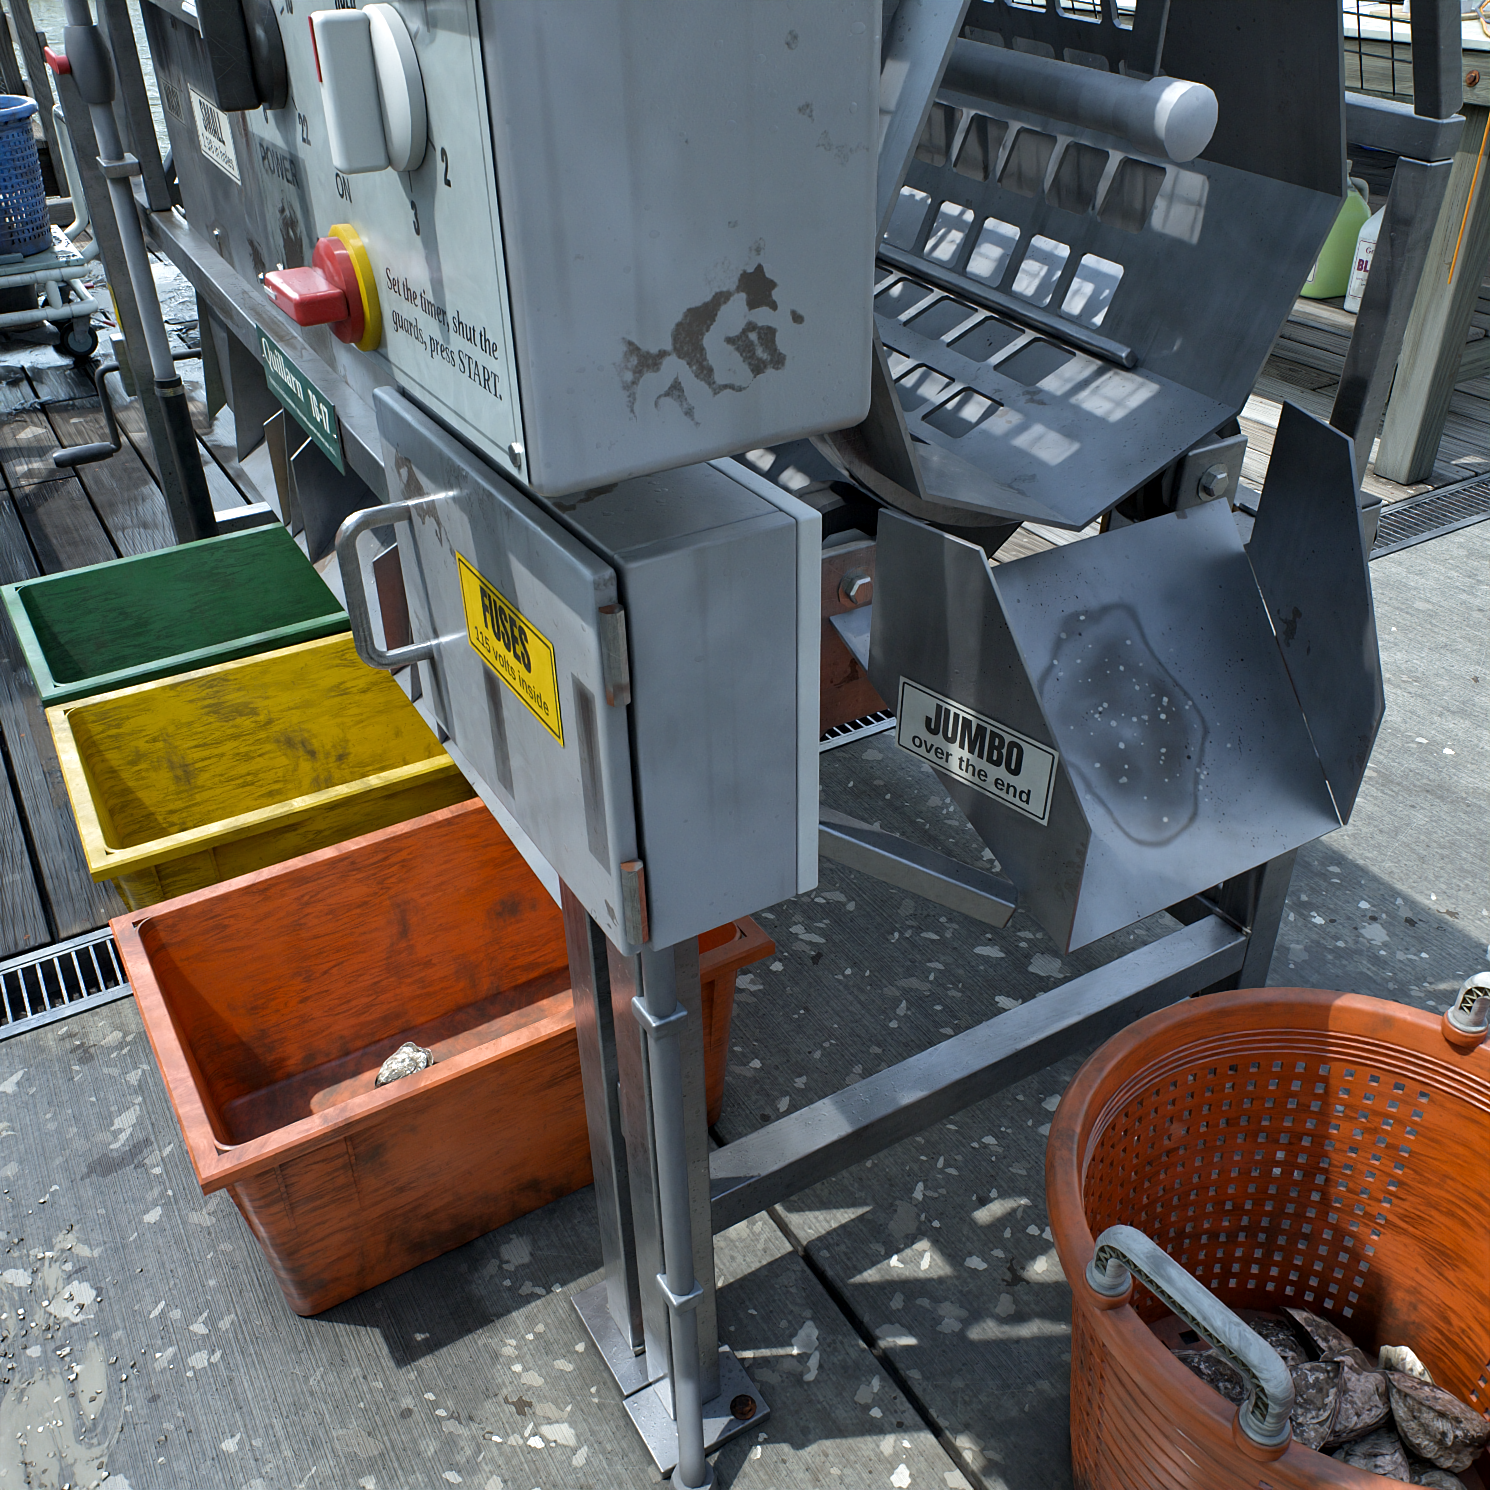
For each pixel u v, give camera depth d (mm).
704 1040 1434
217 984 1497
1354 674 1043
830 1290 1365
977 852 1934
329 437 1501
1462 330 2832
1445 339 2817
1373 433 1186
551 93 389
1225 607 1122
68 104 2135
